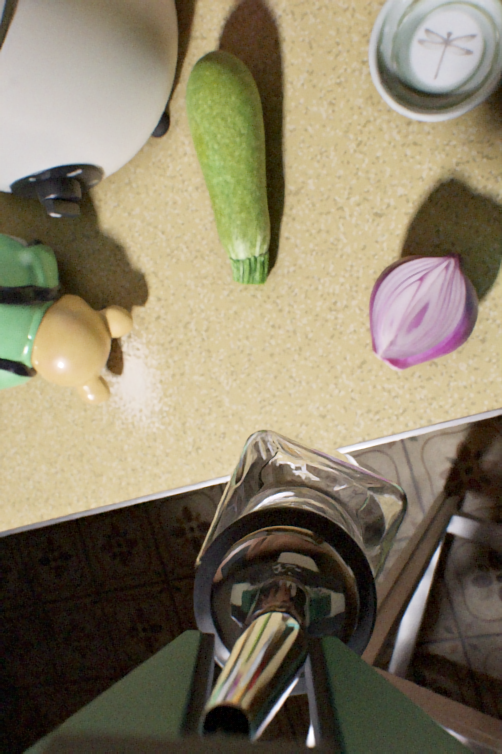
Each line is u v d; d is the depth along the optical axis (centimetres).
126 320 55.4
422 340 43.4
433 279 43.8
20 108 42.0
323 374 51.9
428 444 140.6
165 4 49.6
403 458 143.1
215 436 56.3
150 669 8.6
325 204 50.2
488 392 47.1
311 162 50.3
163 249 56.2
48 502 64.5
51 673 191.3
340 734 7.4
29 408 64.1
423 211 47.5
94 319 54.6
